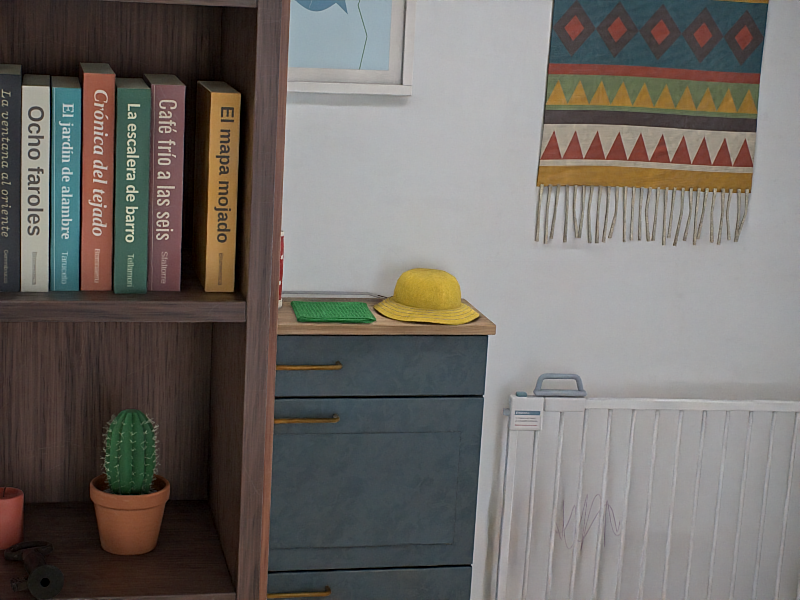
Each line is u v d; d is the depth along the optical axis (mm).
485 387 3562
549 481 3650
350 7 3296
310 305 3286
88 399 1894
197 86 1726
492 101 3418
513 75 3415
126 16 1805
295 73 3301
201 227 1678
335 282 3430
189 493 1948
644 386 3650
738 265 3635
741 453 3746
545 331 3565
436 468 3296
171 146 1600
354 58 3322
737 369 3694
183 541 1808
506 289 3521
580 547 3706
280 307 3278
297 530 3258
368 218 3414
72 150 1577
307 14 3279
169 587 1675
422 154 3409
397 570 3330
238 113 1607
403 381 3239
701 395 3688
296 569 3279
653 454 3540
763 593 3845
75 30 1795
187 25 1822
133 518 1738
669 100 3491
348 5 3294
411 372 3239
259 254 1591
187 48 1828
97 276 1613
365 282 3445
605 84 3455
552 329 3567
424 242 3454
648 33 3449
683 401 3516
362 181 3393
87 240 1603
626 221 3549
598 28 3421
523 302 3537
